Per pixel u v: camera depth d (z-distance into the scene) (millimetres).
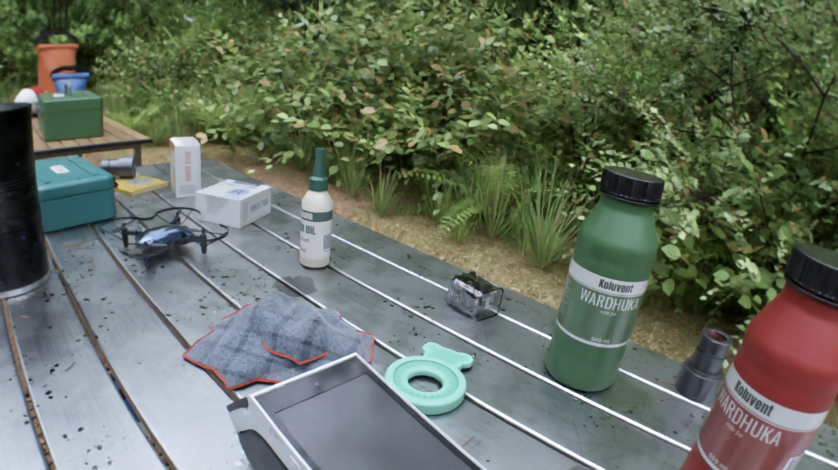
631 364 471
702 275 1678
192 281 515
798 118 1432
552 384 429
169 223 620
